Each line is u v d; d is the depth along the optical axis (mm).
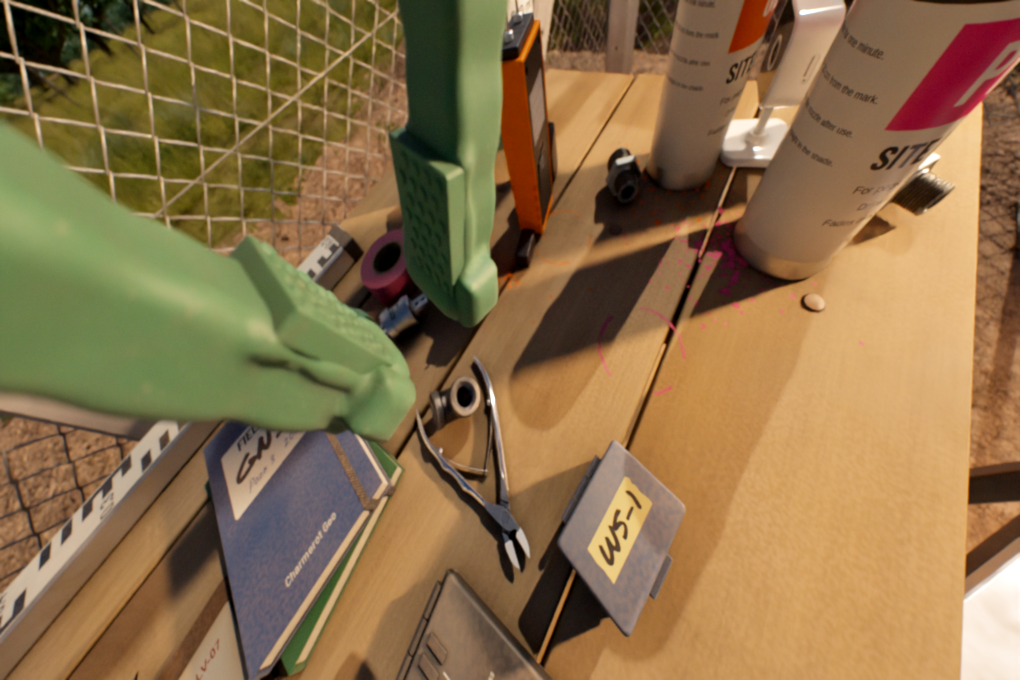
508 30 191
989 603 227
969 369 165
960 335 173
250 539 210
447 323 286
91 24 15767
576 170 343
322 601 191
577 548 143
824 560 148
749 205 220
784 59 211
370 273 310
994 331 767
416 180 64
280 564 196
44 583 245
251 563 202
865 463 160
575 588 170
